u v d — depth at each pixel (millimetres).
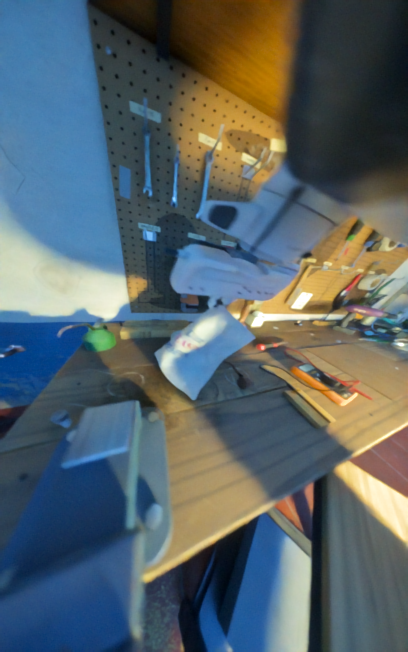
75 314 536
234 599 346
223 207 136
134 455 159
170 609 408
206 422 260
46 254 407
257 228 131
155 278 514
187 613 362
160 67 269
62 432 219
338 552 191
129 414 186
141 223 405
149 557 129
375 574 180
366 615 157
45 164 313
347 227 604
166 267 501
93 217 386
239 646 298
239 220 137
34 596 75
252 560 390
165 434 225
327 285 807
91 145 314
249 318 736
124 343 463
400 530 215
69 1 226
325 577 177
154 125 308
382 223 73
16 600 74
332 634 146
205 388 333
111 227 409
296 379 397
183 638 319
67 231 389
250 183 418
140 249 445
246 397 323
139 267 476
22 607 73
